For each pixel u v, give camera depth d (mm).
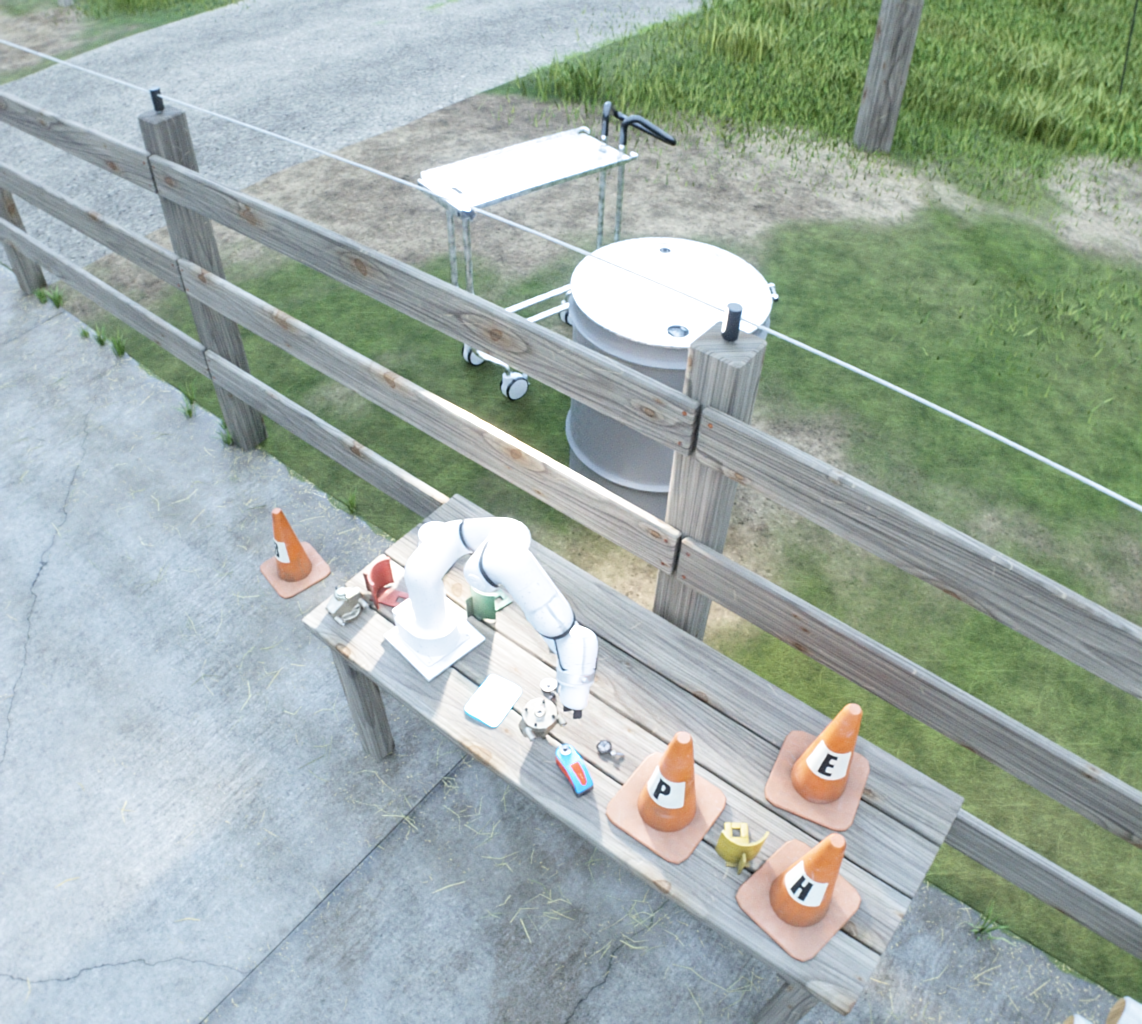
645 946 2190
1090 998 2072
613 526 2122
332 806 2427
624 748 1906
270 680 2704
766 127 5711
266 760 2514
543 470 2166
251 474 3328
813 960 1591
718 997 2100
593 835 1765
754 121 5721
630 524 2075
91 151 2727
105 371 3760
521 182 3094
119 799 2393
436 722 1934
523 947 2179
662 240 2915
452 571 2230
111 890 2206
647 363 2561
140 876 2241
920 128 5752
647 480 2916
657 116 5645
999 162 5604
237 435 3374
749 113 5782
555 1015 2061
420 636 1984
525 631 2112
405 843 2363
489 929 2208
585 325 2650
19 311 4100
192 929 2154
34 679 2652
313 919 2199
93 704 2605
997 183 5364
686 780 1655
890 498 1565
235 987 2061
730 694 2007
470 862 2334
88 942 2102
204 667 2724
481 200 2990
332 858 2320
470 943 2180
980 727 1729
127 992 2024
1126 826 1614
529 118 5576
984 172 5434
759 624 1992
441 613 1970
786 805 1806
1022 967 2137
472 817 2426
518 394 3646
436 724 1933
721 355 1646
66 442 3431
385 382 2387
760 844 1671
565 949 2179
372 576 2114
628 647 2089
